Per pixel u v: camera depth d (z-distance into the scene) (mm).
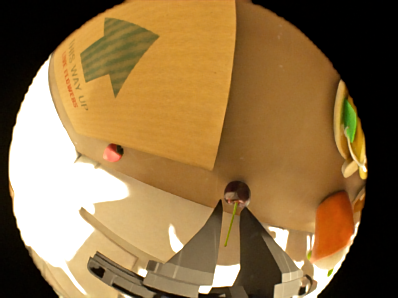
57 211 155
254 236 78
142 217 178
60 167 203
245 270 69
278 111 56
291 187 91
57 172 196
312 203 90
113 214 176
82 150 222
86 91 73
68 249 115
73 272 90
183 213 186
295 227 137
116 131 103
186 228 171
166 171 147
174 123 76
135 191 206
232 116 73
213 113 61
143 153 137
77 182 208
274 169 87
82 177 218
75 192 193
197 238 59
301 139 59
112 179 220
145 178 182
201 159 92
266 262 54
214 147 79
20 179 70
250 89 55
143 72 53
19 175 66
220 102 55
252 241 78
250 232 84
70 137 205
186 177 140
